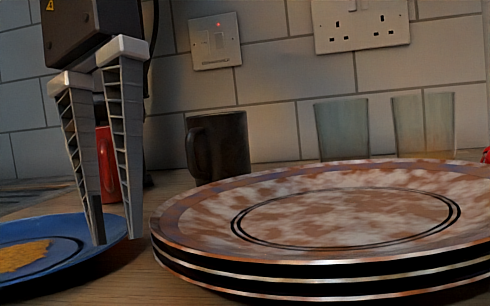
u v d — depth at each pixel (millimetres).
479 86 664
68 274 332
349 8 683
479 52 656
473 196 314
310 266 253
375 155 724
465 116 676
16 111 903
